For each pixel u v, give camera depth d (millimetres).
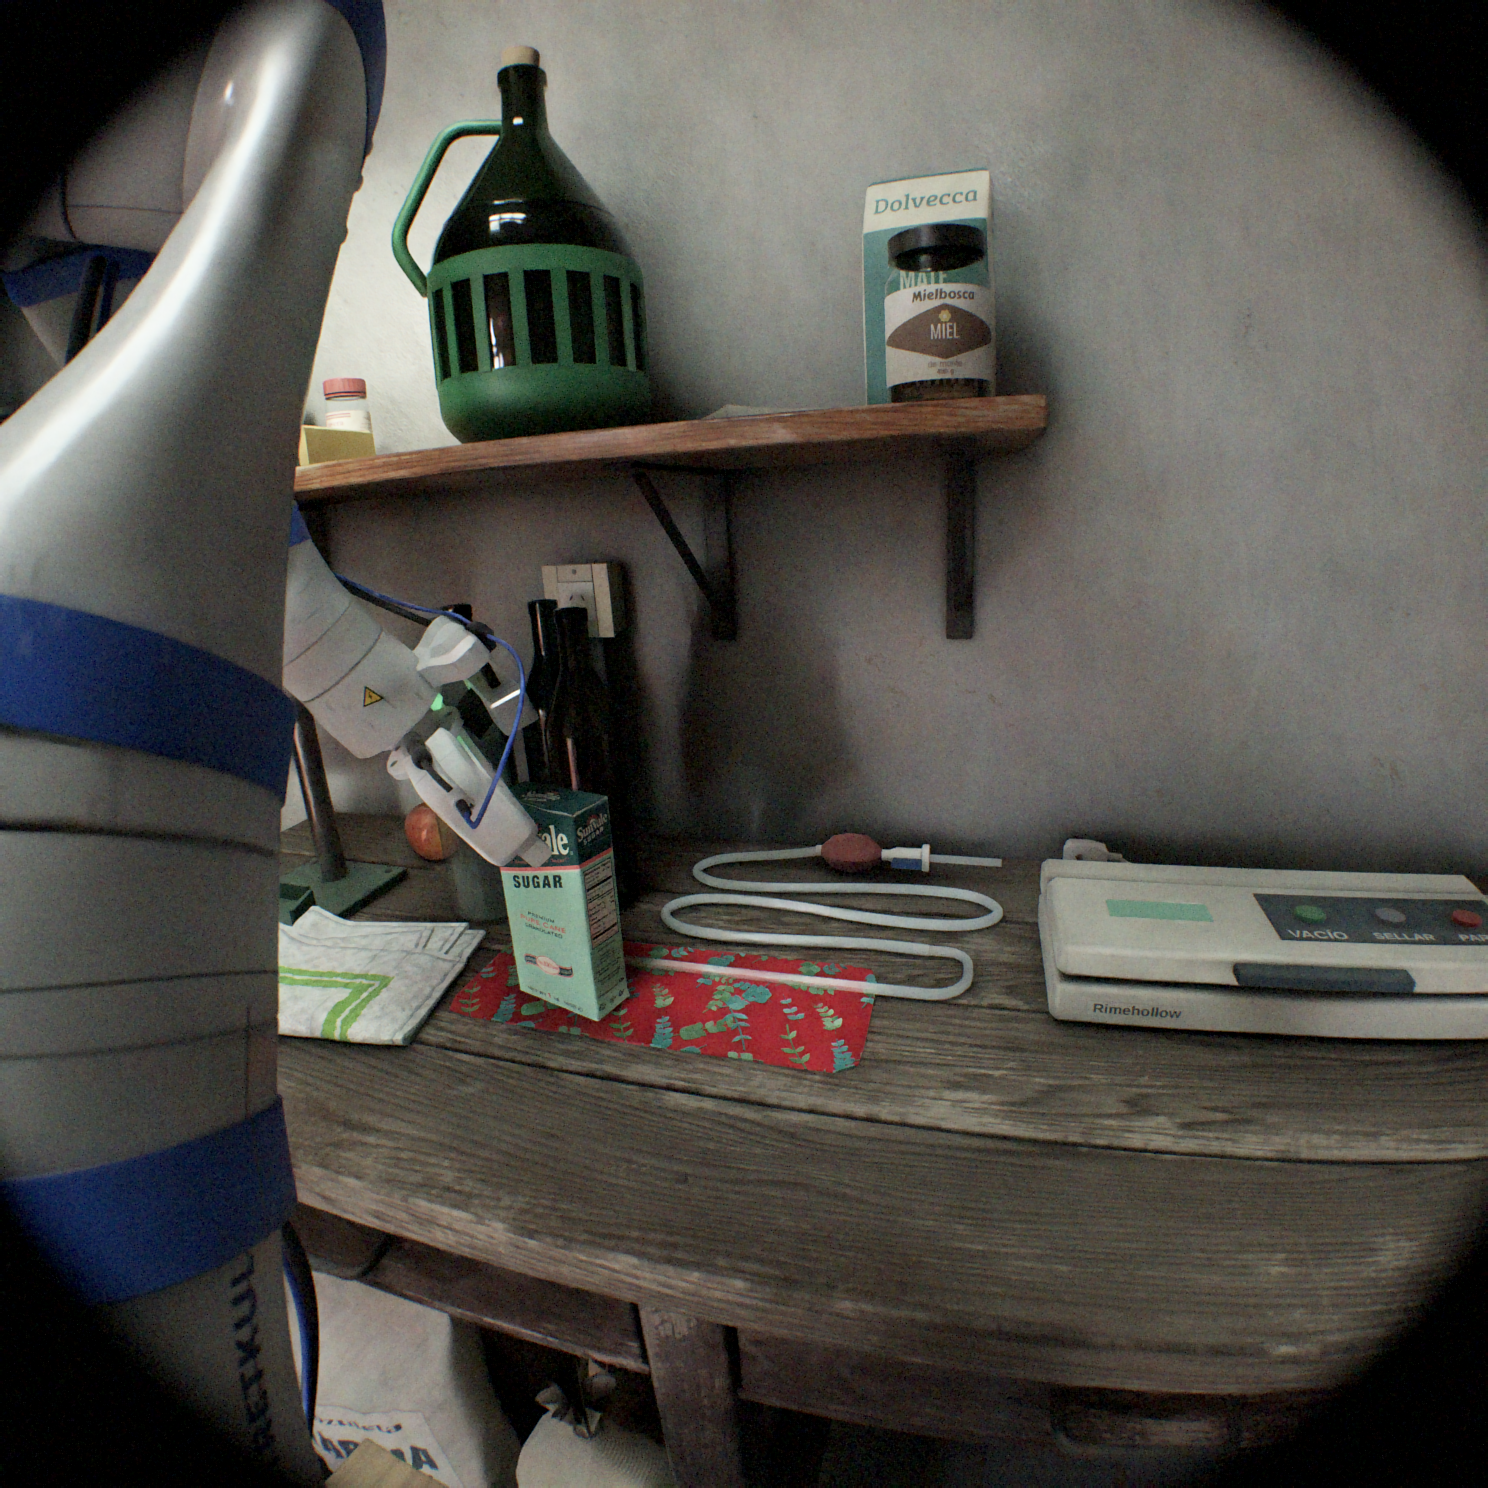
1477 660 655
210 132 144
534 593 899
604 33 701
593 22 700
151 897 103
